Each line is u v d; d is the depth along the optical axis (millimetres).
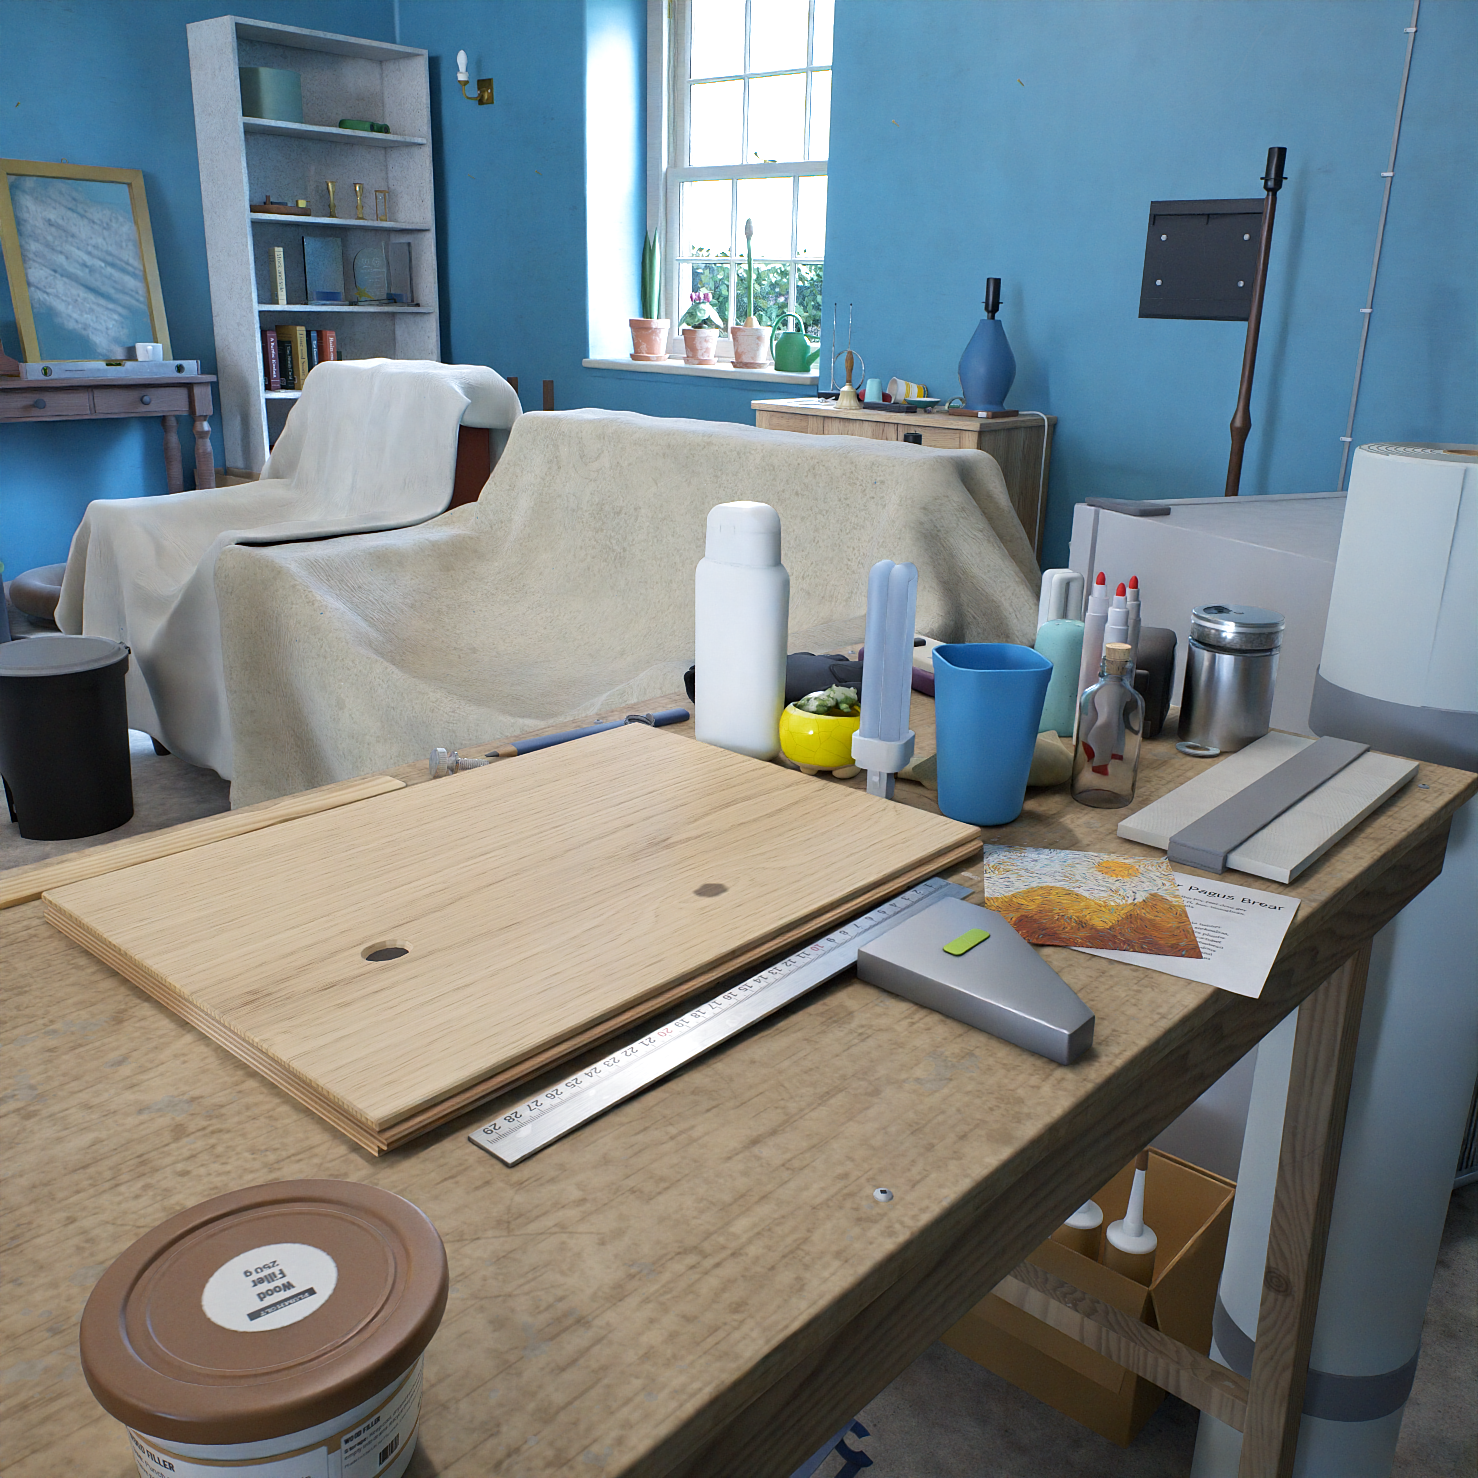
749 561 870
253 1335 333
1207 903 719
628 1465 366
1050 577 1052
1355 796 853
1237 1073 1599
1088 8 3541
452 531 2898
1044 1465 1358
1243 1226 1220
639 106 4985
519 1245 448
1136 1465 1361
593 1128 512
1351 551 1037
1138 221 3572
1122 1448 1381
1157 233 3543
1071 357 3779
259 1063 540
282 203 5005
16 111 4464
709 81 4899
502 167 5155
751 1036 578
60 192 4584
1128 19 3478
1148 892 729
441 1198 470
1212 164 3416
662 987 590
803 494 2384
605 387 5036
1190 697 975
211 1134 502
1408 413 3237
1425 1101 1097
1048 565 3965
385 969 595
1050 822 826
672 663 1897
